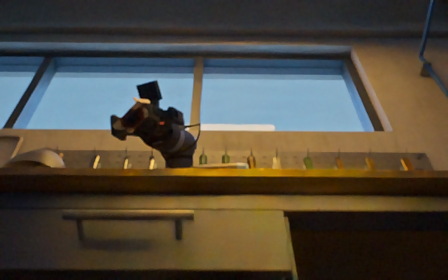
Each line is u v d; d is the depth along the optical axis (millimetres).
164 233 756
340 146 2183
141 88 1134
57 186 830
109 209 804
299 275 935
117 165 2021
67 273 703
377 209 812
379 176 828
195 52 3002
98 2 3489
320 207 813
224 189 836
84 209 796
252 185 833
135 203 814
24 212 787
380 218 818
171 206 810
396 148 2178
